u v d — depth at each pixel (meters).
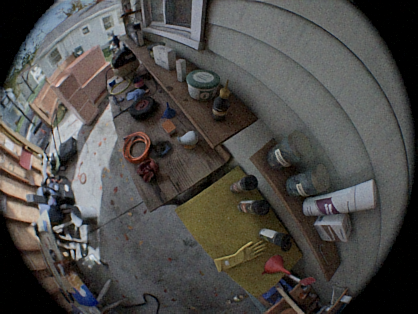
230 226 0.549
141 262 1.022
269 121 0.354
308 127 0.237
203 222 0.552
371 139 0.077
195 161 0.777
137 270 0.948
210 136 0.338
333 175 0.212
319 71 0.138
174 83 0.428
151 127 0.859
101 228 1.122
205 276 1.023
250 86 0.344
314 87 0.175
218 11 0.210
